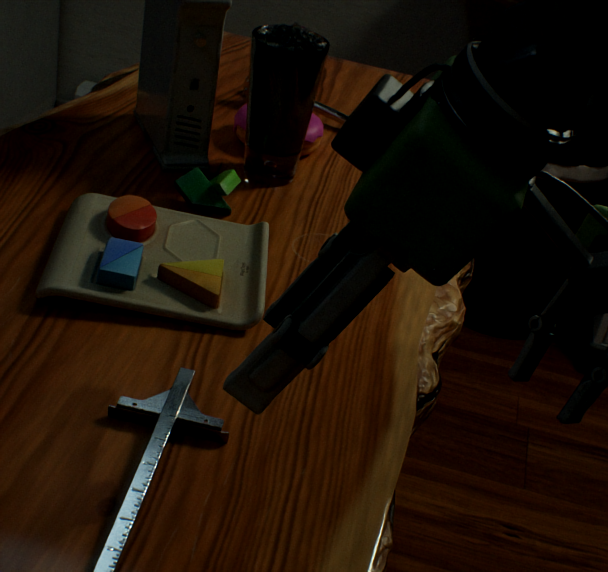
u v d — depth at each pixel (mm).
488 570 1741
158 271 886
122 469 708
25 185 1020
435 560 1741
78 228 928
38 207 988
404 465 1932
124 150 1120
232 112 1254
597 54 411
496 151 452
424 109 458
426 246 467
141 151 1125
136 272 863
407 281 982
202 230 979
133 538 657
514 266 2248
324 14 2532
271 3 2549
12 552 632
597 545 1834
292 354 520
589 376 993
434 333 921
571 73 429
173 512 682
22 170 1045
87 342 822
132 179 1067
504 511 1870
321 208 1080
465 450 1998
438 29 2487
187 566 645
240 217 1035
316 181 1132
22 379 771
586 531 1860
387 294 956
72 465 703
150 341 836
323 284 506
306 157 1180
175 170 1099
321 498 715
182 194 1030
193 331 858
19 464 696
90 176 1058
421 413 842
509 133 445
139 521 670
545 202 488
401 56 2540
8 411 739
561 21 411
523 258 2234
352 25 2530
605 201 2603
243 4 2567
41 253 921
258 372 540
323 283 505
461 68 454
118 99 1233
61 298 867
